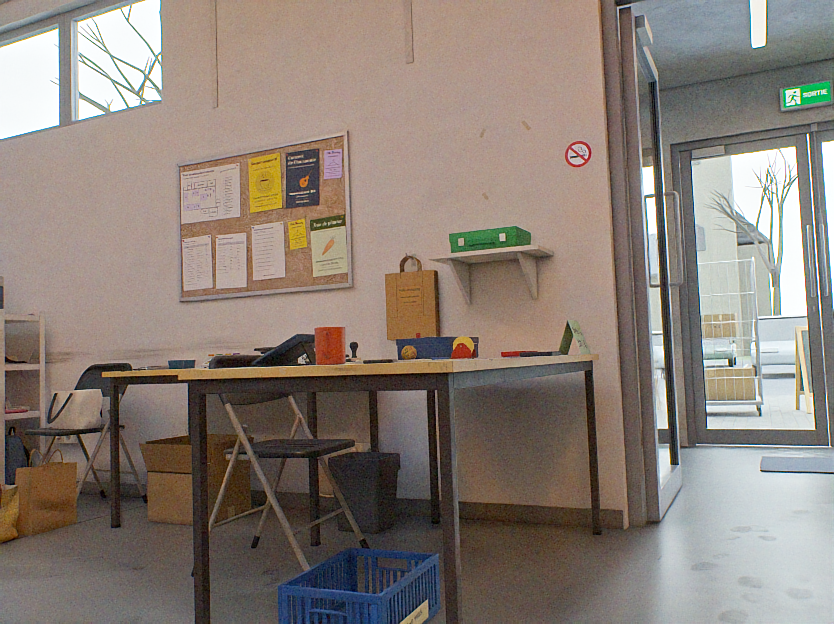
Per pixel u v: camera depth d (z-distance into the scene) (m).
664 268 3.950
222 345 4.020
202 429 1.955
